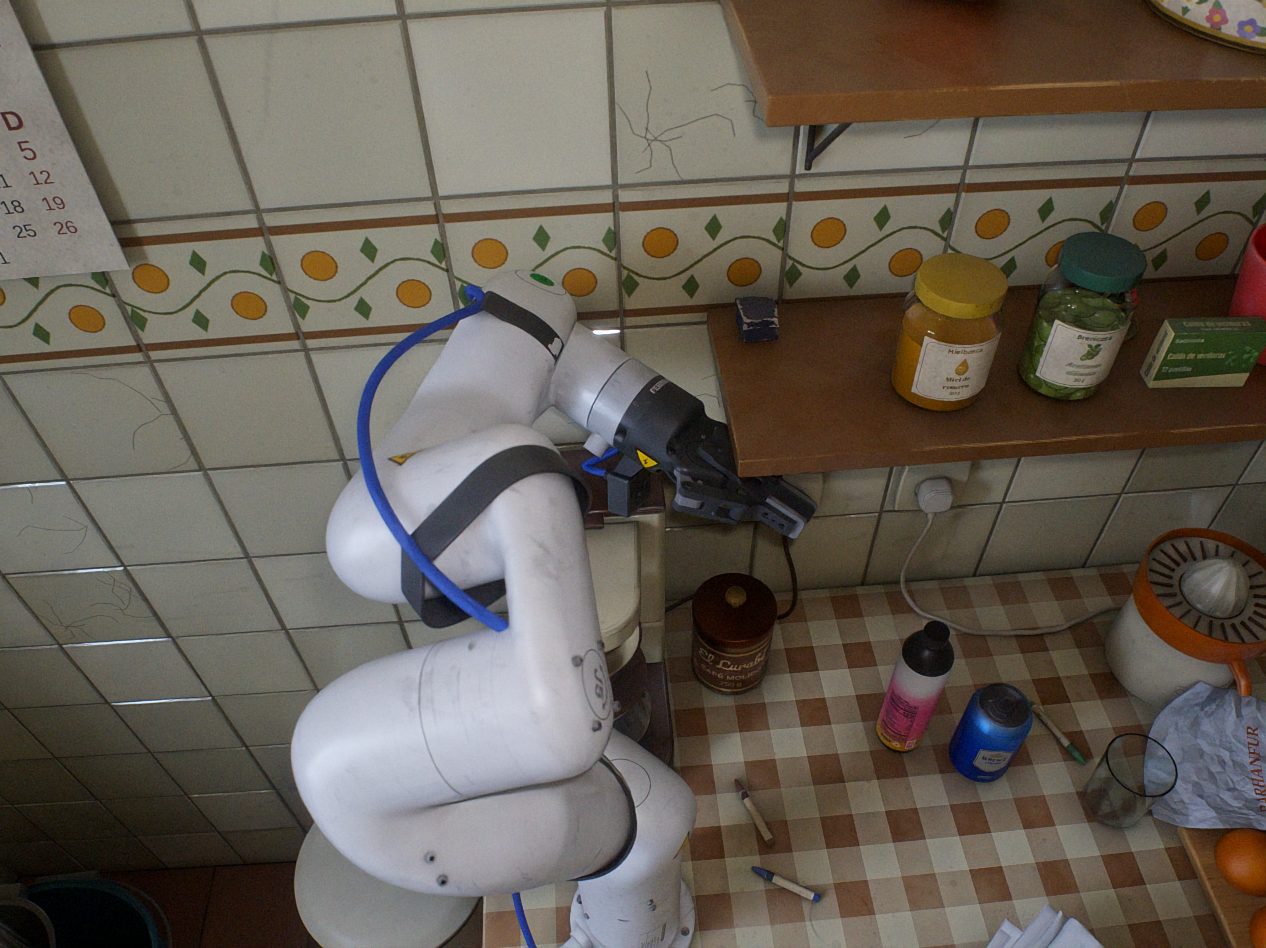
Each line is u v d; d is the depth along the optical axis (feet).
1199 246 2.885
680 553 3.809
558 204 2.635
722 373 2.717
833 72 1.822
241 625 3.955
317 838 4.467
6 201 2.446
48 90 2.246
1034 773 3.443
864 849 3.275
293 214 2.594
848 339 2.805
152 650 4.044
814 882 3.203
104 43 2.222
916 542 3.749
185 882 5.695
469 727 1.523
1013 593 3.993
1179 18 1.939
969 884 3.179
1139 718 3.577
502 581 1.862
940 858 3.243
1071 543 3.961
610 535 2.978
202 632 3.972
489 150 2.502
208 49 2.251
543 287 2.411
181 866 5.741
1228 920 3.014
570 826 1.846
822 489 3.588
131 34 2.208
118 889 4.818
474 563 1.695
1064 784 3.409
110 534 3.488
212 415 3.104
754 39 1.936
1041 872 3.196
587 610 1.659
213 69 2.292
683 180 2.614
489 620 1.580
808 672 3.765
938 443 2.503
